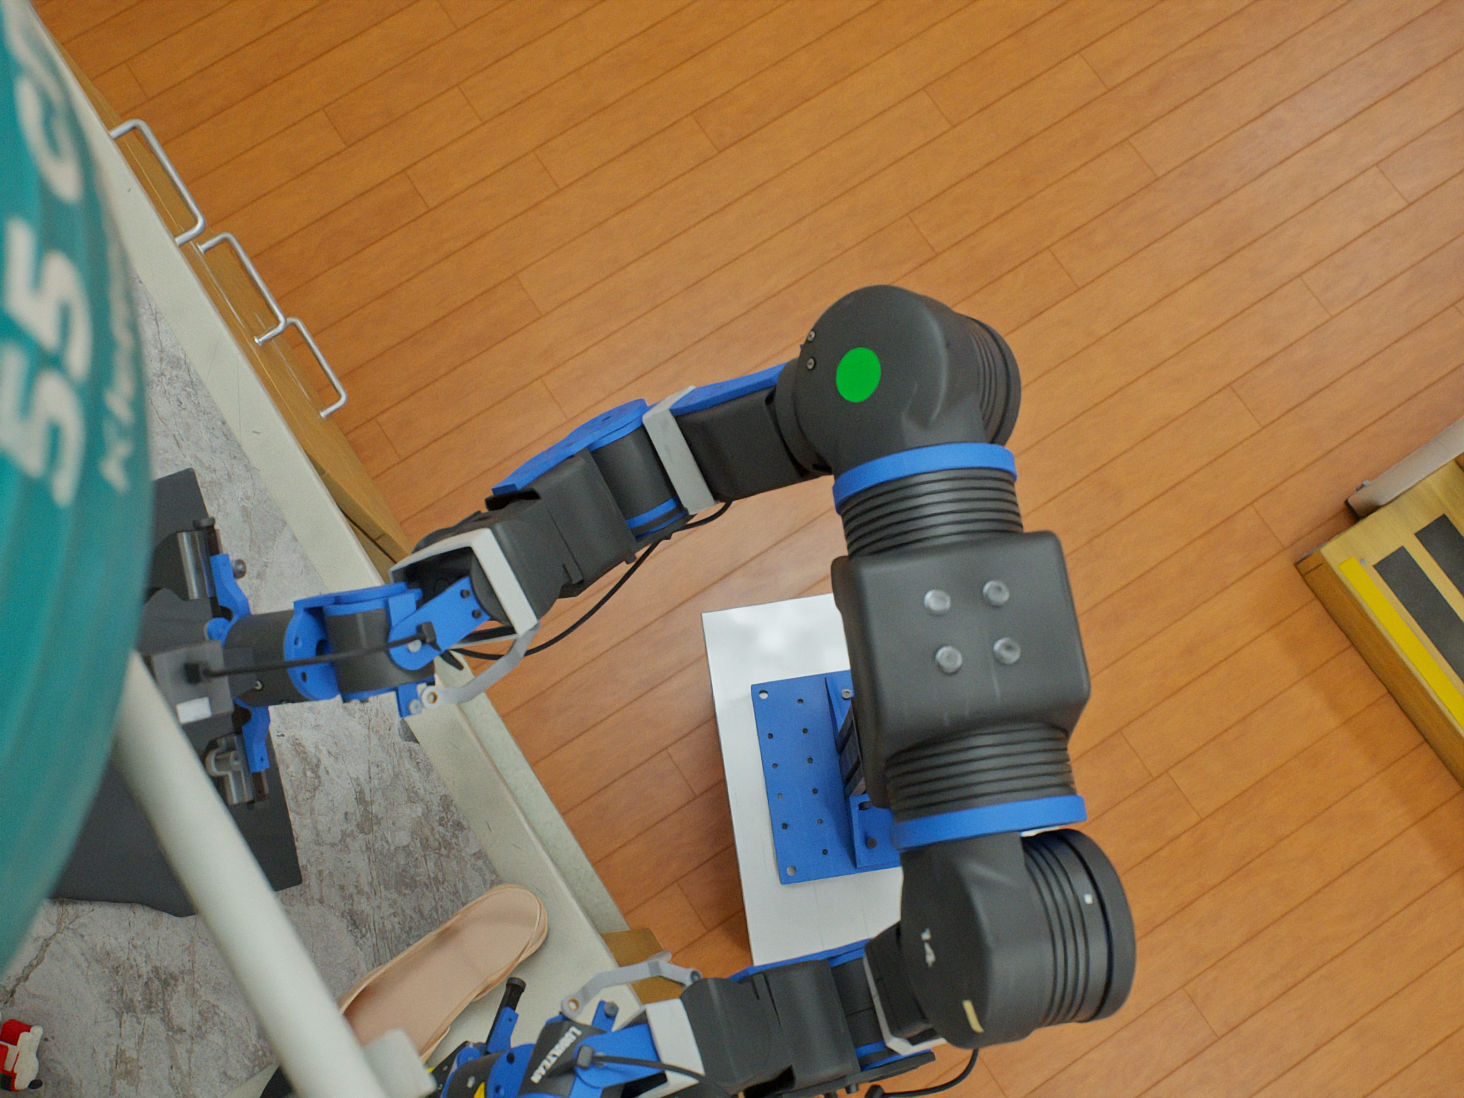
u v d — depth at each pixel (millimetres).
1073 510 2056
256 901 533
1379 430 2076
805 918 1477
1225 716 1988
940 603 765
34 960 1100
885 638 765
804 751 1505
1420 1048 1887
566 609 2035
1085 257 2143
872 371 826
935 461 803
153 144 1391
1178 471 2067
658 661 2016
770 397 898
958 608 767
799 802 1493
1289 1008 1901
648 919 1938
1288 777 1968
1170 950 1919
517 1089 886
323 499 1180
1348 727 1982
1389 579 1923
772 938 1473
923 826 775
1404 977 1907
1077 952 753
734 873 1950
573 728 1997
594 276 2147
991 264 2142
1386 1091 1876
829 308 857
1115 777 1971
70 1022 1090
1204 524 2049
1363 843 1947
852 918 1476
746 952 1927
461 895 1106
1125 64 2213
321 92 2222
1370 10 2228
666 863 1954
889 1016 872
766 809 1502
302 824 1120
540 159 2191
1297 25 2224
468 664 1916
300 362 2123
